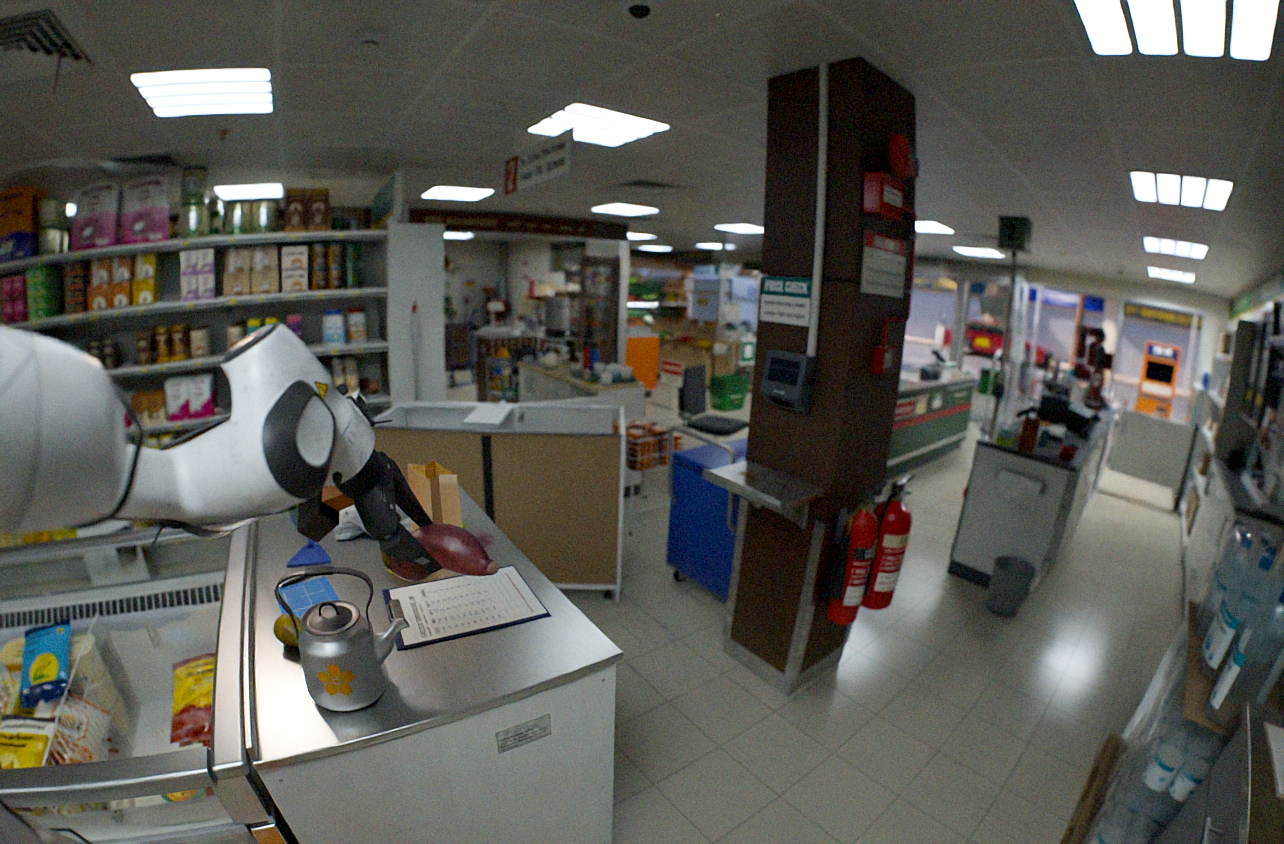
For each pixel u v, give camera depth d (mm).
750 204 4541
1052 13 812
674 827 1348
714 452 2653
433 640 913
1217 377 3173
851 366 1622
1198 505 2721
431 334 3120
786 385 1718
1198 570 1963
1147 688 1613
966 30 1038
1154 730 853
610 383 3683
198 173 2059
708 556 2489
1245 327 2135
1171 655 1047
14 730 490
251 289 2466
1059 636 2140
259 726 621
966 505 2764
